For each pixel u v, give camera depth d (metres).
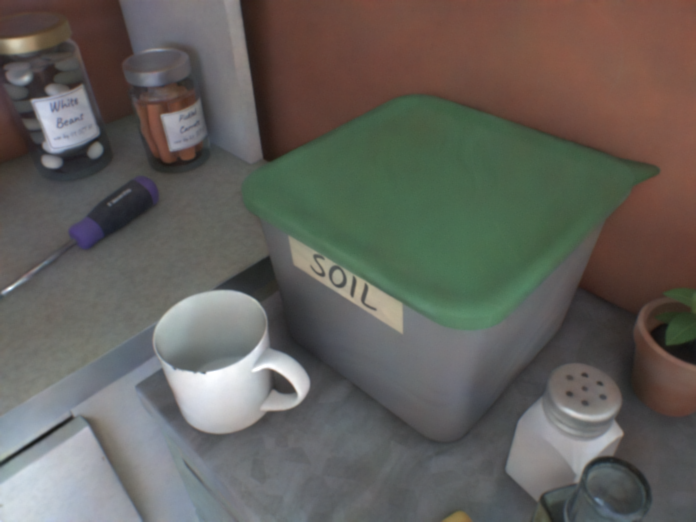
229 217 0.625
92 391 0.487
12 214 0.642
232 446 0.410
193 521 0.724
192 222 0.620
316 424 0.421
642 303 0.490
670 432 0.408
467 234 0.349
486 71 0.488
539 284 0.324
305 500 0.377
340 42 0.595
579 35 0.418
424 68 0.534
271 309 0.514
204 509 0.530
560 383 0.326
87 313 0.518
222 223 0.617
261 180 0.400
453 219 0.361
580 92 0.438
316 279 0.392
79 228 0.575
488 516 0.366
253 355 0.380
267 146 0.793
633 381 0.430
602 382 0.325
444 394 0.360
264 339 0.390
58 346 0.488
